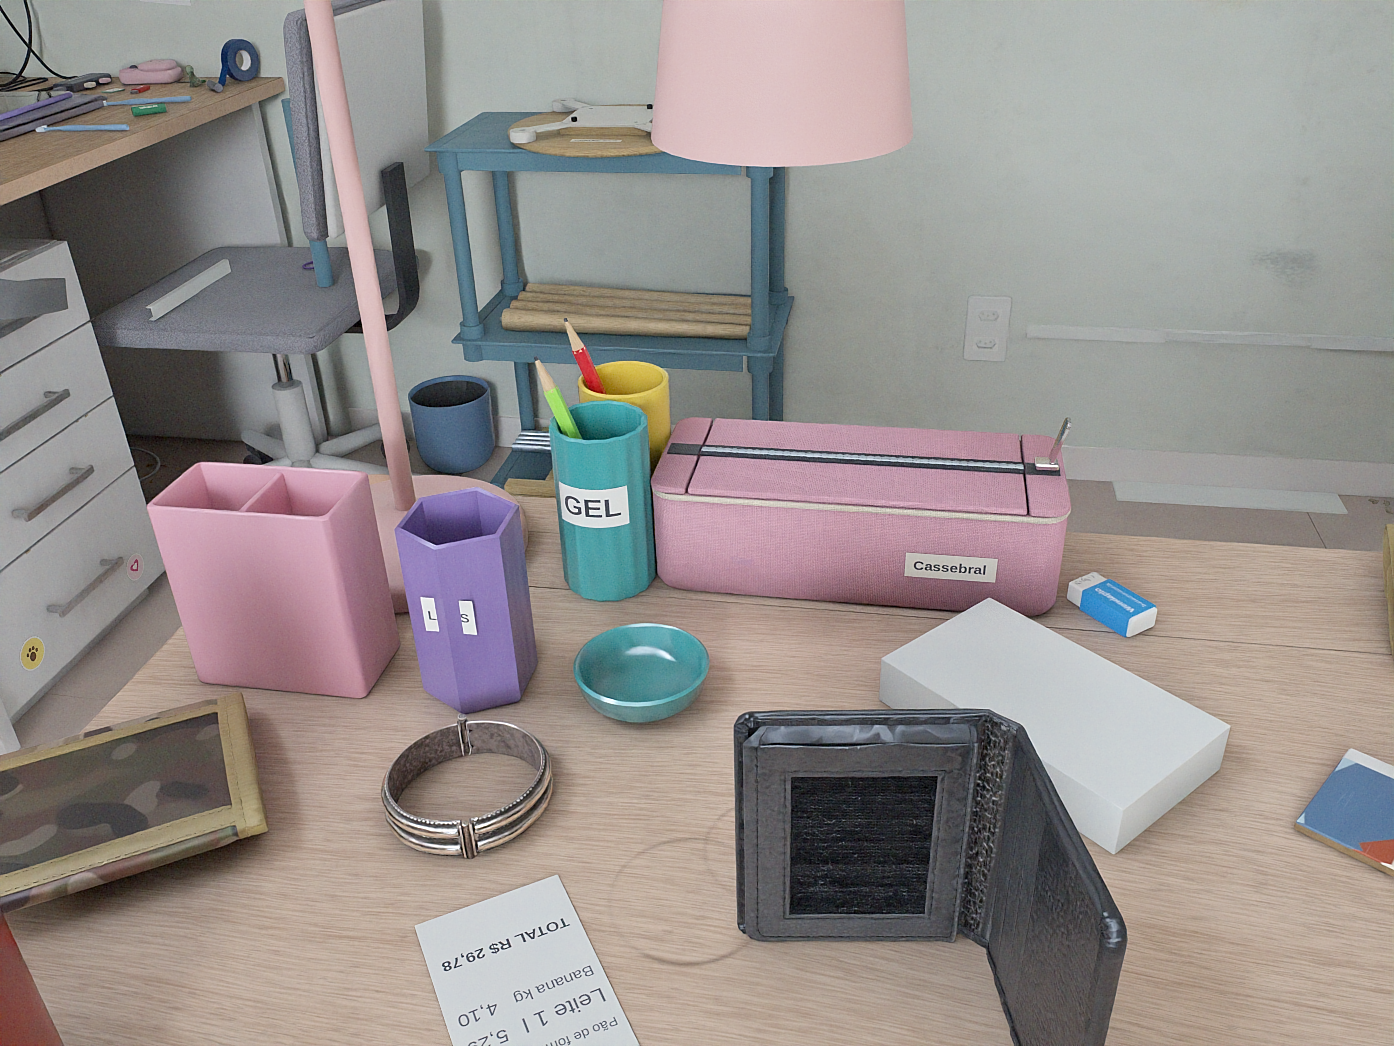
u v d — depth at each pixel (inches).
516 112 82.01
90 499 71.40
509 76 82.67
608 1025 15.94
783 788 15.54
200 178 88.18
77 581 70.45
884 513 23.10
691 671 22.24
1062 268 82.20
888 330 86.79
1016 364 86.28
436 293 92.12
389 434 25.13
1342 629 23.15
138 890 18.34
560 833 19.10
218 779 19.08
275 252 83.99
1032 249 81.93
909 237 83.10
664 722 21.40
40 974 17.02
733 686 22.23
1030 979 14.68
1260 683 21.80
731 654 23.10
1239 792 19.40
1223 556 25.56
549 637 23.78
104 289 94.59
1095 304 83.02
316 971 16.91
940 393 88.50
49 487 67.63
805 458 24.52
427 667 21.81
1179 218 79.11
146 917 17.87
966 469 23.90
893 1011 16.03
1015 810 15.03
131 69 84.13
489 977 16.68
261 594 21.37
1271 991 16.11
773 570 24.26
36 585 67.12
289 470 21.97
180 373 97.28
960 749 15.10
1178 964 16.54
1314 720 20.87
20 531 65.62
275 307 75.42
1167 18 73.35
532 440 90.35
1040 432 88.57
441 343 94.24
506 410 96.21
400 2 72.49
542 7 79.94
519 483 85.68
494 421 96.65
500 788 20.05
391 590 24.38
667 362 77.56
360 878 18.40
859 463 24.28
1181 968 16.48
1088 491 88.08
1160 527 83.30
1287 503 85.22
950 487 23.35
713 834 18.97
